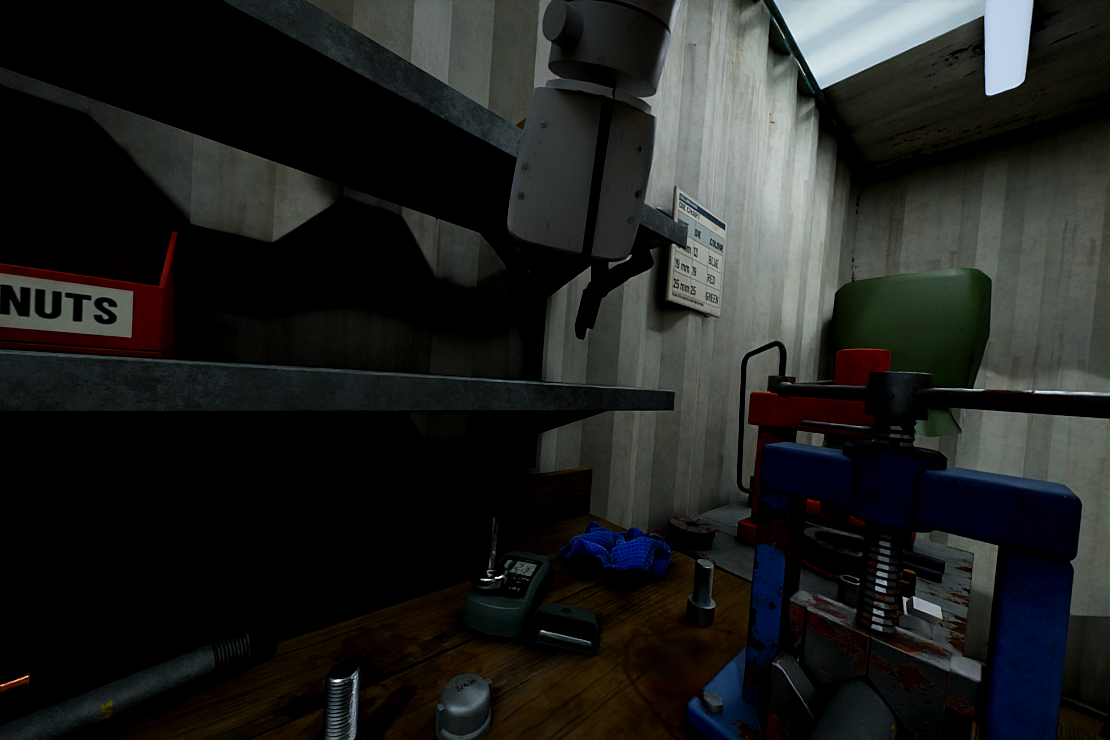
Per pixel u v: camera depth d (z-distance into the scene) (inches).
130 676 10.74
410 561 20.36
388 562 19.90
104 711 10.00
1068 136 61.36
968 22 46.91
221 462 17.15
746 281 48.16
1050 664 7.50
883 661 9.50
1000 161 66.29
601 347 32.36
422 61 20.82
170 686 10.98
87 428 13.78
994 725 8.01
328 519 17.92
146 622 14.17
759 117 47.49
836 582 29.31
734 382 47.83
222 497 17.26
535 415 26.01
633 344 34.00
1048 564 7.57
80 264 12.42
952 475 8.58
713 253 41.58
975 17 46.57
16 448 12.72
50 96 12.70
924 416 9.38
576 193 10.53
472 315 24.84
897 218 76.85
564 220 10.94
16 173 12.37
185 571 14.78
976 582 67.10
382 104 12.23
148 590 14.15
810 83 56.44
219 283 16.71
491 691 11.56
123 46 10.62
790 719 10.02
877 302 62.47
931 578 30.73
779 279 55.23
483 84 24.27
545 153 10.10
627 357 33.57
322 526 17.77
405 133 13.65
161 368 8.33
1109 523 57.57
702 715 11.29
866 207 80.78
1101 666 57.65
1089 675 58.42
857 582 26.72
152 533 14.16
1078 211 59.93
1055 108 60.31
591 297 12.36
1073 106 59.43
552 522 27.32
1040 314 63.16
